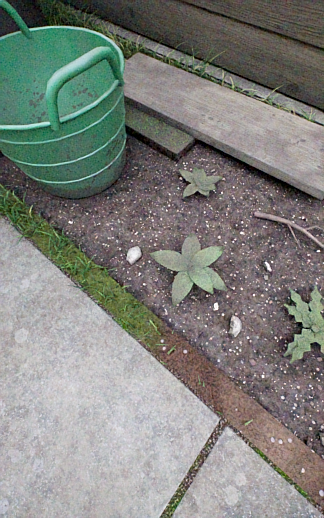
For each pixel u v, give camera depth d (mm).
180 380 397
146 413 377
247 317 458
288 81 659
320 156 559
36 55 528
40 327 437
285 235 540
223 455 352
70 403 385
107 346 420
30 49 516
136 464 350
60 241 507
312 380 402
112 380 398
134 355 413
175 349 412
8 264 493
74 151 441
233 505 329
